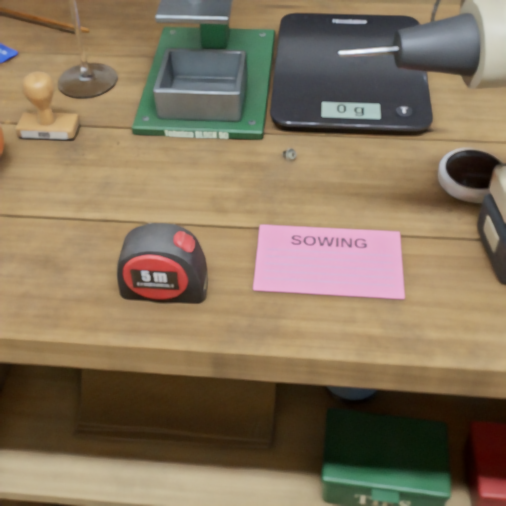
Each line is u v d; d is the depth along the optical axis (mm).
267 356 615
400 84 844
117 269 632
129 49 947
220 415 980
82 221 730
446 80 876
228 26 927
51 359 650
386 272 668
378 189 748
